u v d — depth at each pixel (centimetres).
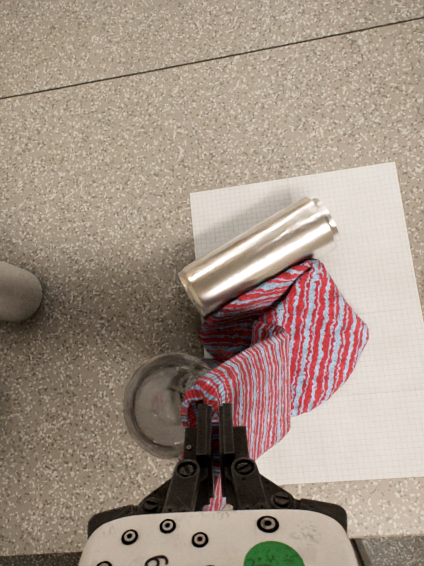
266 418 34.6
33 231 51.3
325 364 42.5
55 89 54.1
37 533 45.8
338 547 16.4
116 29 54.0
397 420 42.4
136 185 50.4
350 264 45.3
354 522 41.6
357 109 47.9
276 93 49.6
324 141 47.9
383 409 42.7
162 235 48.9
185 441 23.5
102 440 46.3
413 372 42.8
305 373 43.0
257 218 47.6
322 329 42.0
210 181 49.1
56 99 53.7
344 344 42.2
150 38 53.1
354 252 45.5
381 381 43.1
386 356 43.4
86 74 53.6
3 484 47.1
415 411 42.3
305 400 43.0
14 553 45.8
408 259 44.6
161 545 16.7
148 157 50.7
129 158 51.0
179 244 48.5
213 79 51.0
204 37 52.1
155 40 53.0
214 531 17.1
